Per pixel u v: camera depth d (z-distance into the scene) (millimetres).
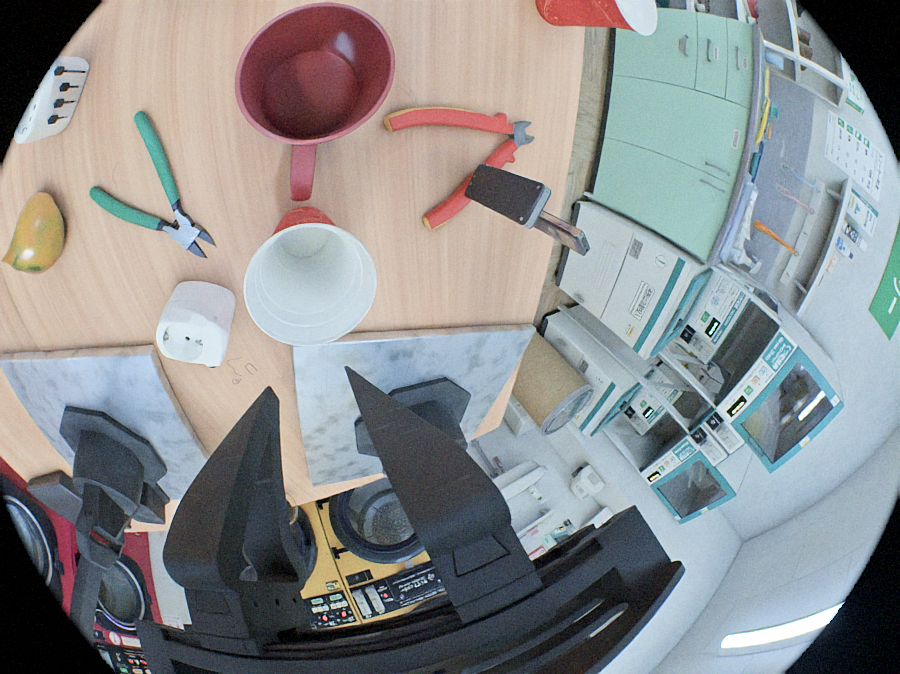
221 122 121
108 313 129
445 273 324
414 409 407
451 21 141
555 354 1672
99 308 119
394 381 371
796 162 407
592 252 1367
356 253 162
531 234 348
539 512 1730
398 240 269
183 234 148
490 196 222
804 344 524
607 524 55
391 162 215
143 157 93
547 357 1633
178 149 111
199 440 273
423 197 252
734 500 1066
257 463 67
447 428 394
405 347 341
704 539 1050
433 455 61
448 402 455
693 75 507
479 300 380
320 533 1276
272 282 170
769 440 738
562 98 233
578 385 1474
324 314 183
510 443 2184
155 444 215
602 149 1144
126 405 167
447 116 196
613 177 1163
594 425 1685
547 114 242
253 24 78
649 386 1416
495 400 603
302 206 202
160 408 201
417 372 382
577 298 1537
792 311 701
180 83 77
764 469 866
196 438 264
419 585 1103
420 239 280
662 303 1061
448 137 222
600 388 1573
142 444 193
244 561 987
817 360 446
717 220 751
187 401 238
